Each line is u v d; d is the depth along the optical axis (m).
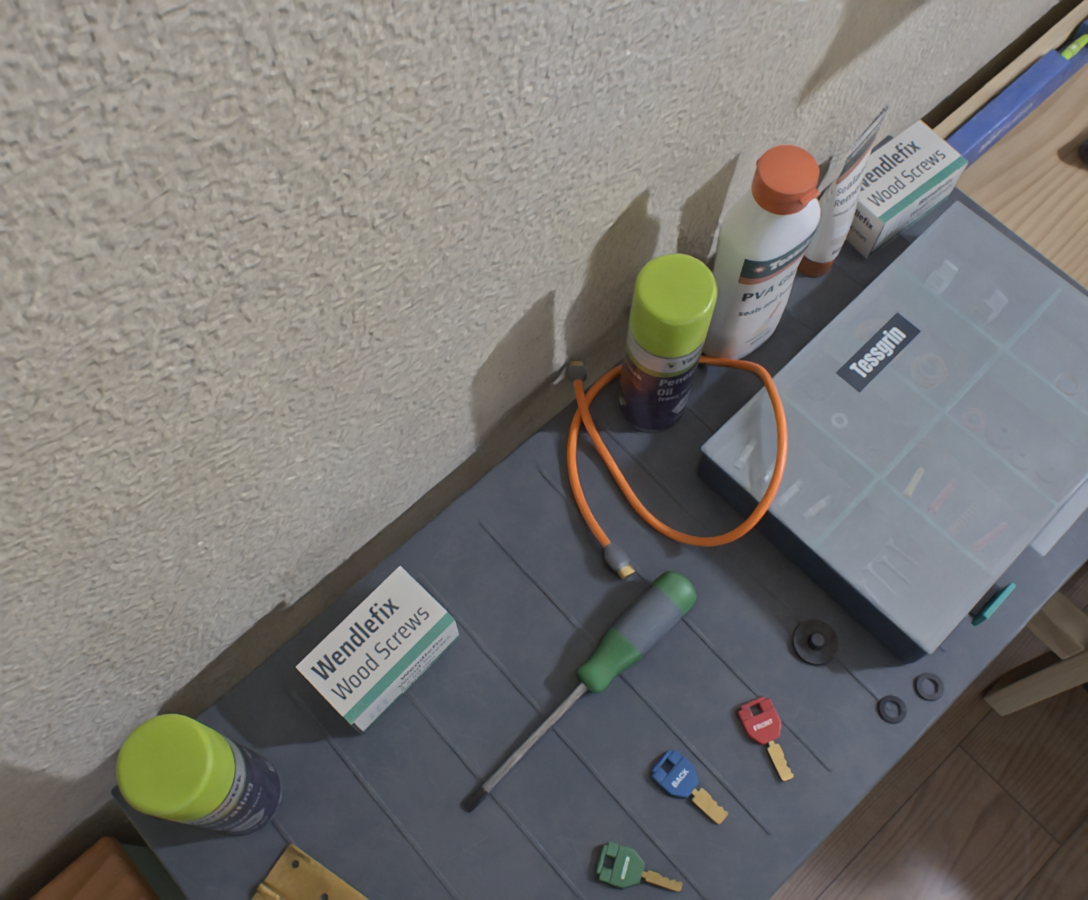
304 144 0.439
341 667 0.700
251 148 0.419
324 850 0.703
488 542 0.781
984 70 1.110
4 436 0.437
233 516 0.631
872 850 1.590
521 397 0.831
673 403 0.770
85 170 0.368
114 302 0.426
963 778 1.627
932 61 0.962
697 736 0.728
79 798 0.776
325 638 0.707
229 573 0.683
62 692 0.637
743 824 0.707
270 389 0.558
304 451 0.636
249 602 0.740
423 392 0.696
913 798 1.617
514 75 0.511
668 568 0.773
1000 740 1.648
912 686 0.740
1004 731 1.653
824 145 0.915
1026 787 1.621
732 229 0.698
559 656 0.749
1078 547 0.776
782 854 0.700
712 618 0.759
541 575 0.772
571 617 0.759
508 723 0.733
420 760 0.724
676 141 0.695
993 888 1.569
